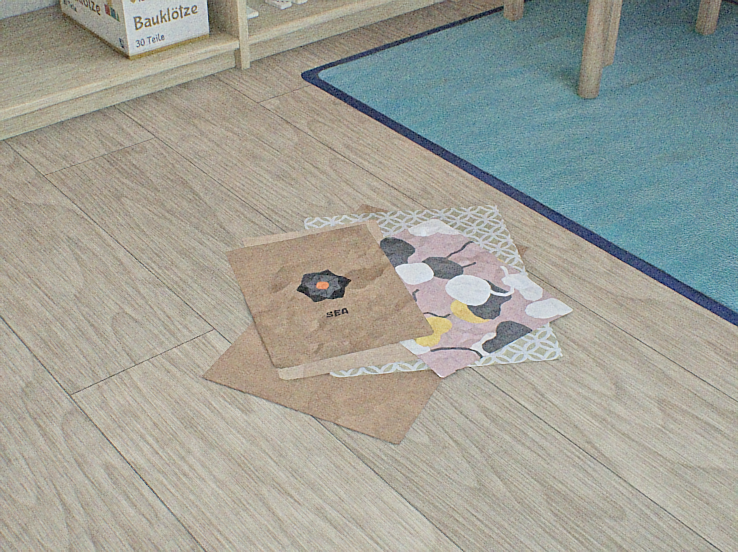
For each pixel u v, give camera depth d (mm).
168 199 1482
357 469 1070
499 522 1015
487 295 1299
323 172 1543
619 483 1056
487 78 1788
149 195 1490
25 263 1357
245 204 1472
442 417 1131
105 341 1231
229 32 1802
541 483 1055
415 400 1150
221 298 1298
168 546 990
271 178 1529
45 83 1649
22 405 1144
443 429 1116
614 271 1347
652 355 1215
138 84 1724
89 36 1795
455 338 1232
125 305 1286
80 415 1131
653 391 1165
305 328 1246
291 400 1149
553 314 1269
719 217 1442
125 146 1603
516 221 1440
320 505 1031
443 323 1254
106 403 1147
